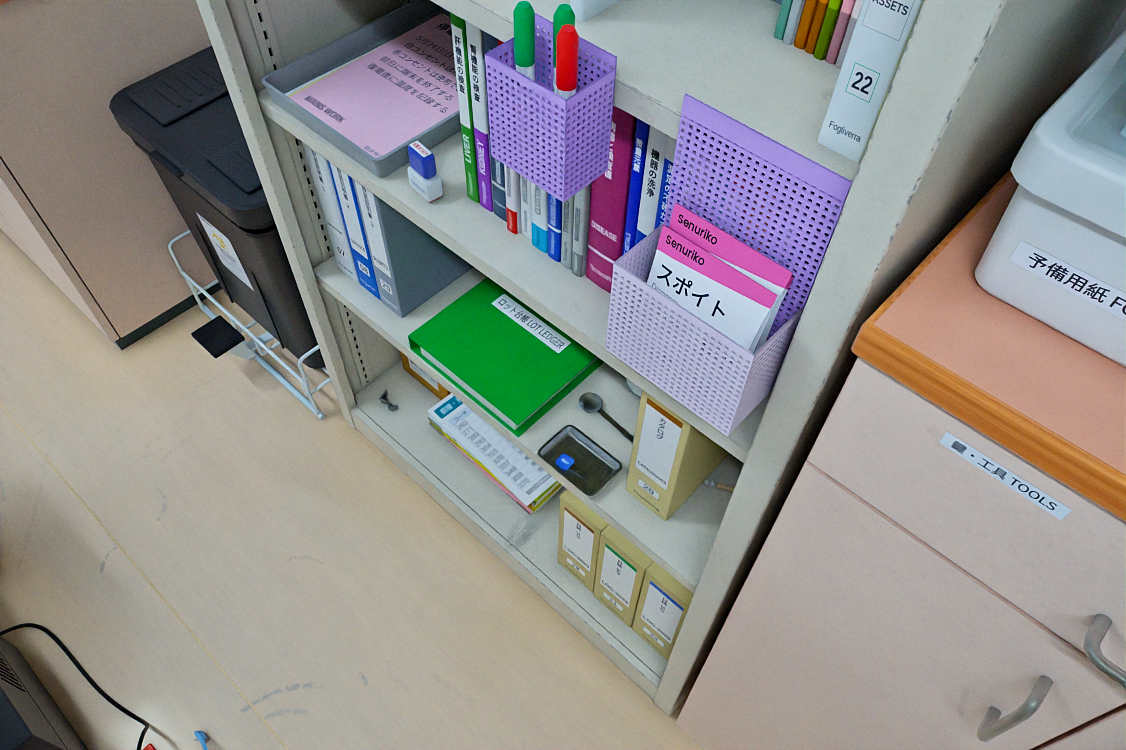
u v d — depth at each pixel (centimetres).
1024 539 57.9
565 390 129.4
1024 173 49.0
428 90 115.9
